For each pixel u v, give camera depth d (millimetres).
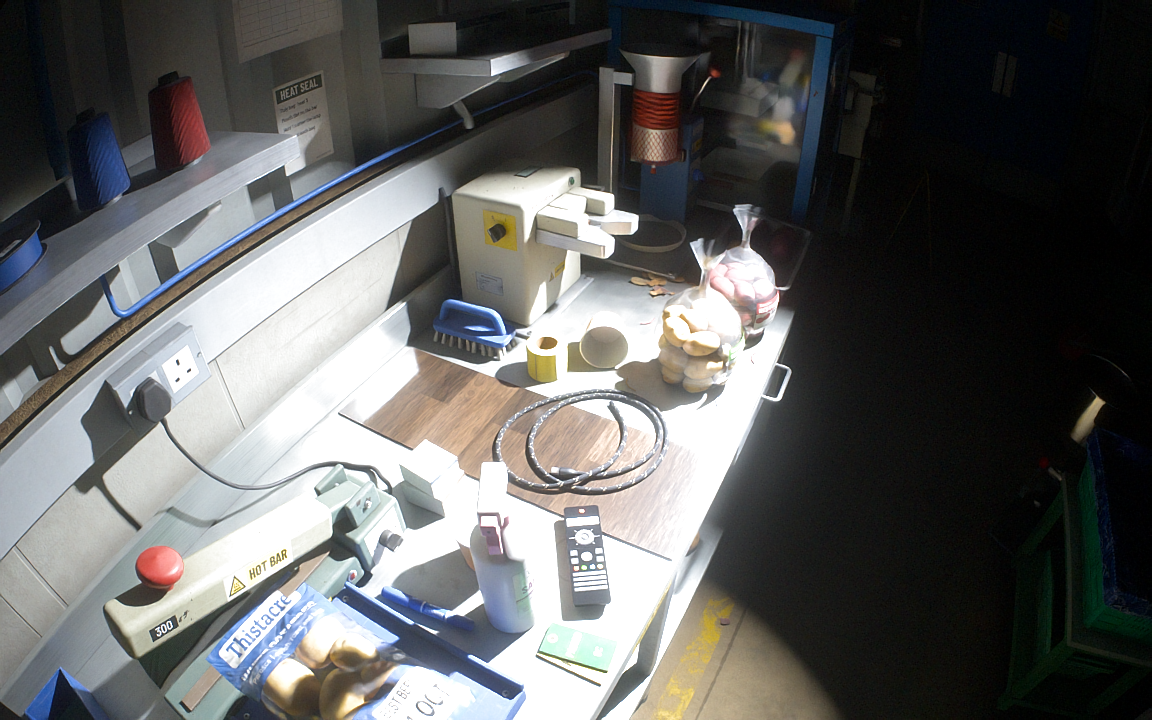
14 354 557
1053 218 4317
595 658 736
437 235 1269
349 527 787
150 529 741
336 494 783
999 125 4185
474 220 1157
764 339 1262
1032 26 3491
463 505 830
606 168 1488
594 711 686
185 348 706
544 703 692
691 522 907
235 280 801
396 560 846
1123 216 3369
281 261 874
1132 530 1277
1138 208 3075
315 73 822
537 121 1401
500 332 1179
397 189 1064
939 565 1799
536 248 1178
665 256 1494
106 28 518
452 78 997
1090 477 1326
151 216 461
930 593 1720
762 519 1977
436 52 894
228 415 895
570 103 1505
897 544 1877
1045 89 3752
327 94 929
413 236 1199
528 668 729
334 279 1038
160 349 671
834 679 1527
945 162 4653
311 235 915
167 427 693
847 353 2667
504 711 647
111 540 705
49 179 521
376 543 809
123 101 595
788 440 2253
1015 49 3705
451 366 1175
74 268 397
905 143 4719
